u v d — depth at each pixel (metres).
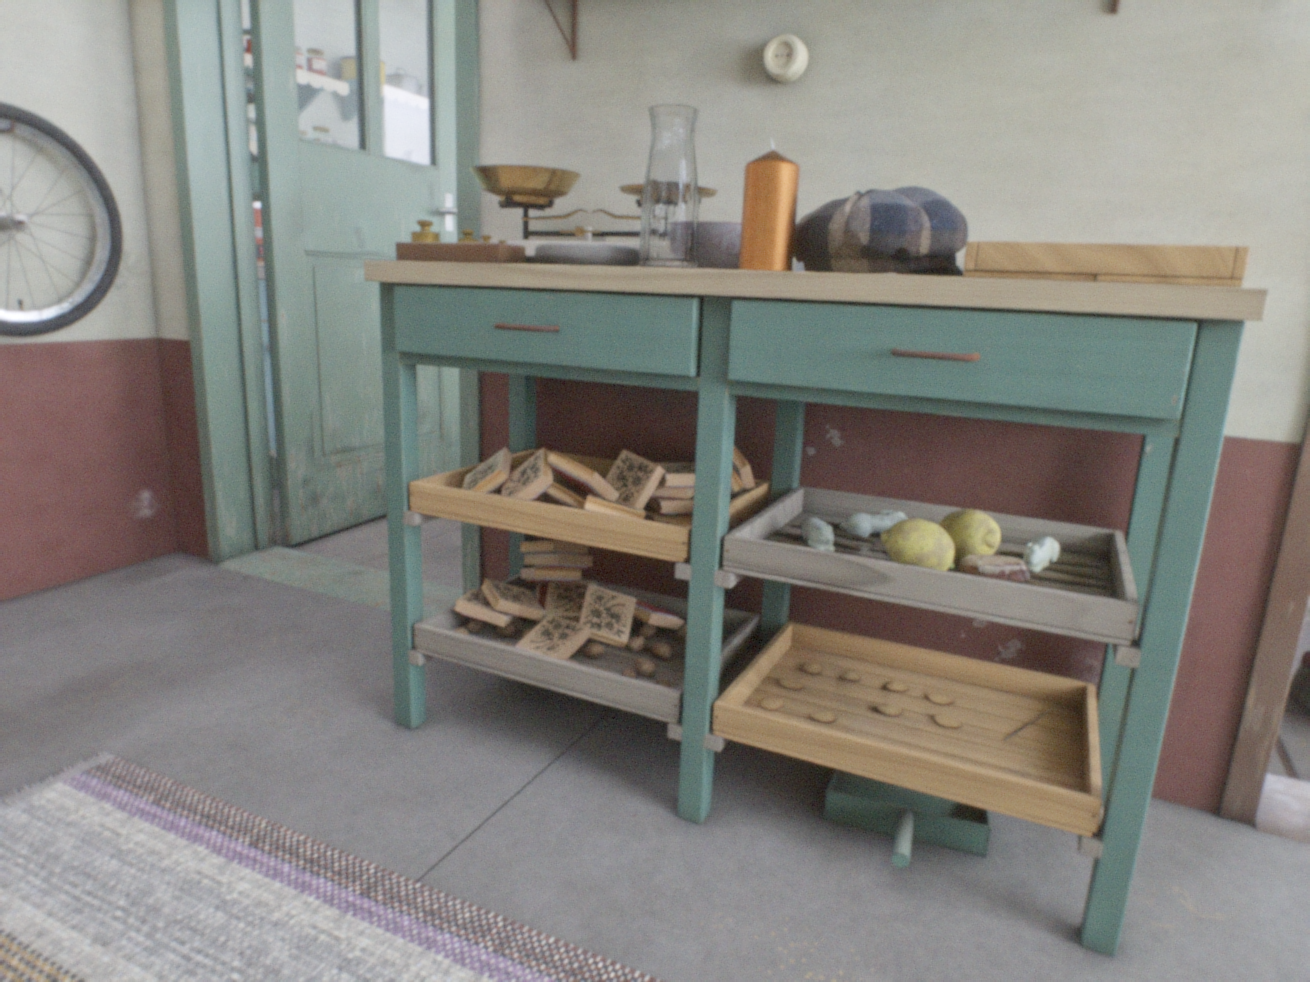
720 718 1.198
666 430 1.608
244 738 1.424
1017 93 1.242
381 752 1.401
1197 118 1.152
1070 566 1.204
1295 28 1.085
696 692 1.202
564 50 1.547
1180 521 0.892
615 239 1.577
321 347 2.424
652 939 1.020
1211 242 1.173
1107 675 1.279
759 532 1.243
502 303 1.199
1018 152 1.257
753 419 1.527
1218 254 0.831
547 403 1.715
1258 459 1.199
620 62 1.504
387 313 1.315
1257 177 1.135
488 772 1.357
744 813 1.277
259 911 1.030
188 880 1.076
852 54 1.332
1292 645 1.214
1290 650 1.216
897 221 1.003
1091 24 1.184
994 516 1.312
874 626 1.503
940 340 0.950
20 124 1.788
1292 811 1.304
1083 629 0.961
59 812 1.198
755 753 1.445
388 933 1.010
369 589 2.099
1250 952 1.027
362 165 2.470
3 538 1.945
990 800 1.049
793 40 1.332
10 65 1.822
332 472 2.524
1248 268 1.160
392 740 1.439
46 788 1.252
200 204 2.065
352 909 1.041
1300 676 1.713
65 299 1.941
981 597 1.005
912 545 1.107
